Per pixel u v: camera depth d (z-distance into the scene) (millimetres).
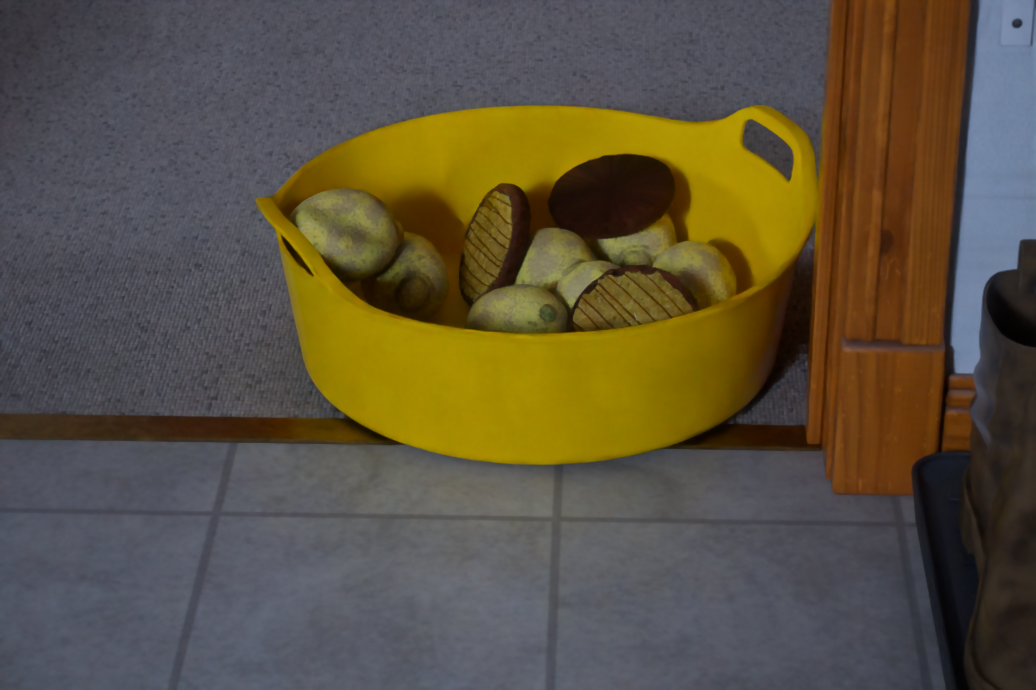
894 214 1855
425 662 1774
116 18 2798
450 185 2281
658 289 2058
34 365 2135
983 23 1798
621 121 2264
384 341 1955
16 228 2356
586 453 1977
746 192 2198
